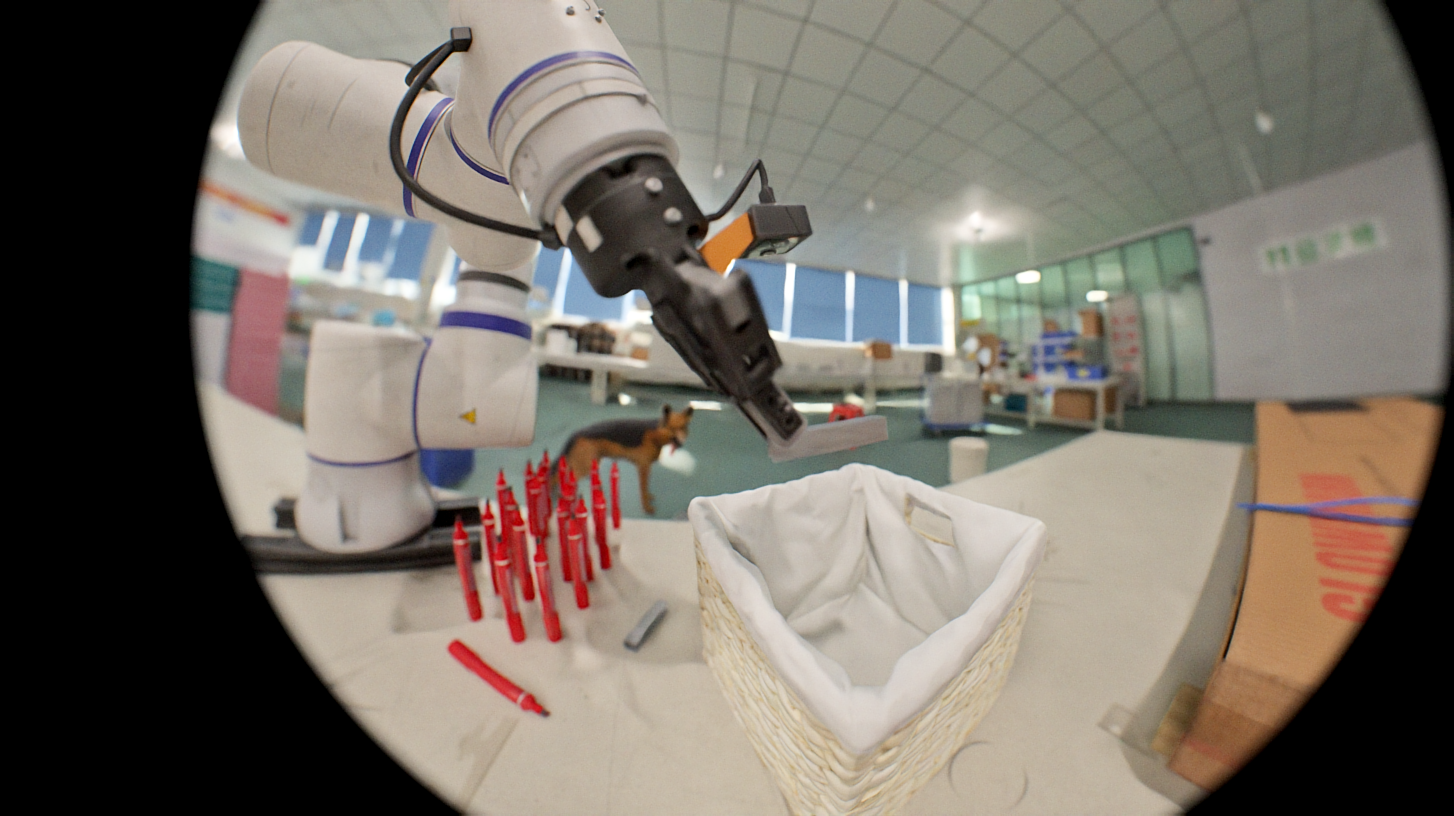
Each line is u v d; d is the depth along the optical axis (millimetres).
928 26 1939
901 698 74
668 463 2313
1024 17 1673
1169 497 423
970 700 116
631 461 1527
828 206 5278
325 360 122
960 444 2289
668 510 1555
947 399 3907
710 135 3431
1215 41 1133
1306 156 1455
